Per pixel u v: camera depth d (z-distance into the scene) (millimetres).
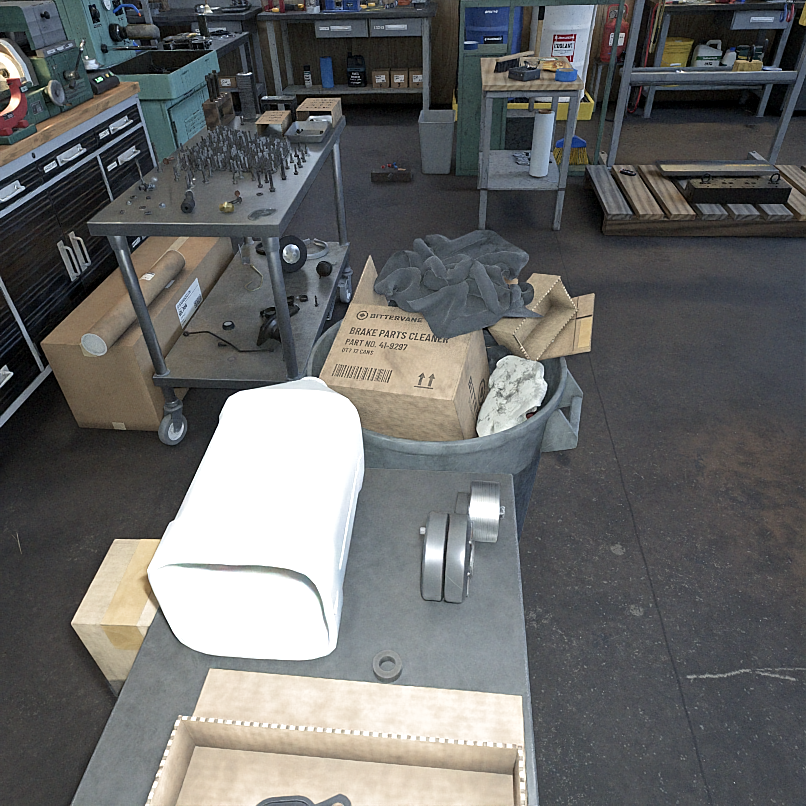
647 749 1442
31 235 2329
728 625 1685
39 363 2396
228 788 513
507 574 743
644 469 2161
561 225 3854
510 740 541
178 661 667
